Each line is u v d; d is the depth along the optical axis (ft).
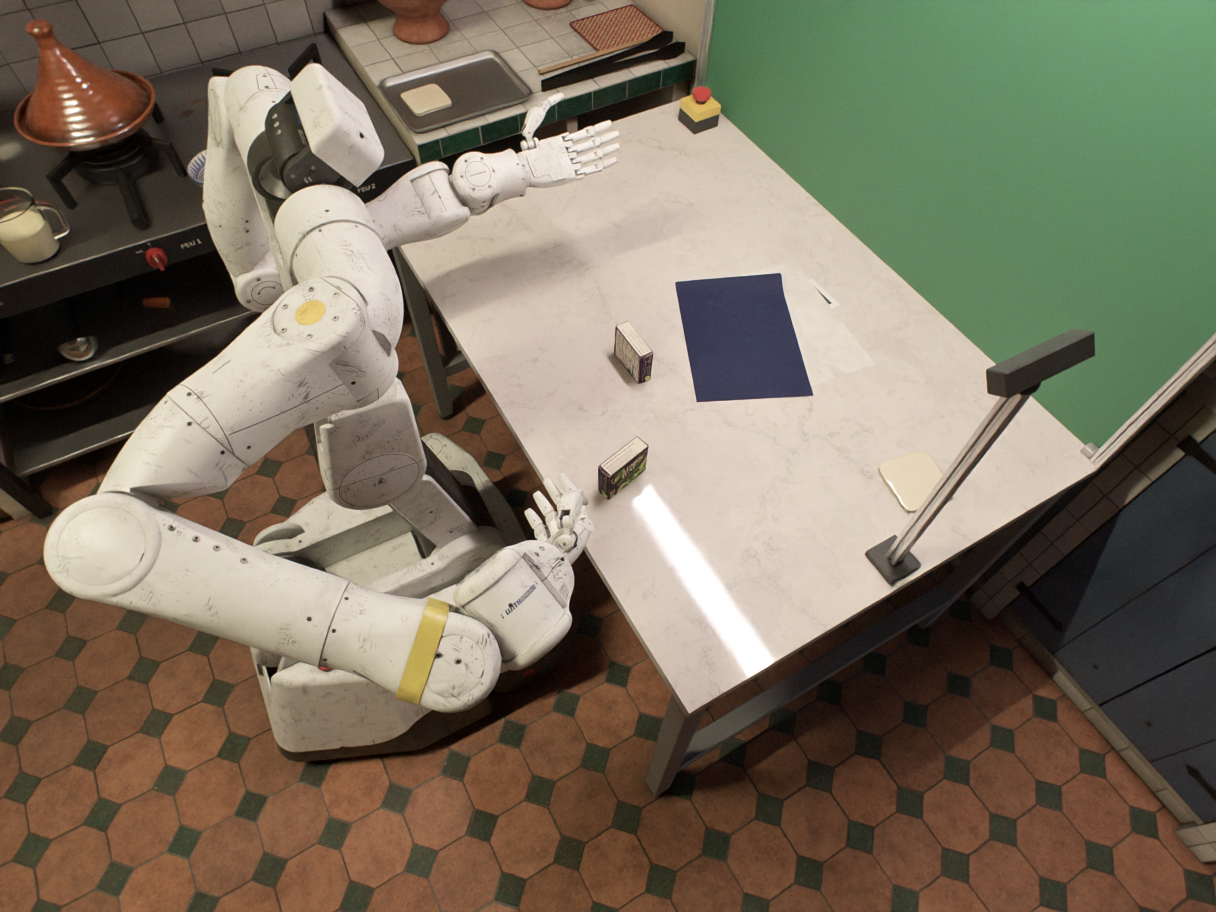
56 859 5.263
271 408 2.249
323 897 5.160
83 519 2.046
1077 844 5.410
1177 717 5.020
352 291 2.376
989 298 4.449
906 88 4.355
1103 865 5.341
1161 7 3.110
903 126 4.483
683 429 4.310
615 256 5.075
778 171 5.593
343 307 2.344
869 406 4.419
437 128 5.811
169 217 5.456
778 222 5.286
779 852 5.350
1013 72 3.764
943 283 4.706
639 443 3.963
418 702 2.164
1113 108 3.427
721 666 3.568
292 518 5.338
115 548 2.051
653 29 6.606
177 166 5.620
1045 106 3.693
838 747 5.743
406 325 8.009
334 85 2.685
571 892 5.198
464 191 4.007
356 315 2.335
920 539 3.950
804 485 4.118
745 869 5.290
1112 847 5.404
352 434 3.536
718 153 5.700
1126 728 5.456
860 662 6.104
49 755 5.630
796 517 4.010
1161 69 3.200
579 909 5.144
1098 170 3.597
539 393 4.435
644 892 5.204
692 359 4.592
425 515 4.559
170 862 5.262
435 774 5.595
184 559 2.094
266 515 6.749
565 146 4.287
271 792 5.513
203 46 6.453
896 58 4.331
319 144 2.543
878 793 5.572
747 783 5.594
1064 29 3.472
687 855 5.331
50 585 6.359
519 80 6.092
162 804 5.460
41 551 6.527
